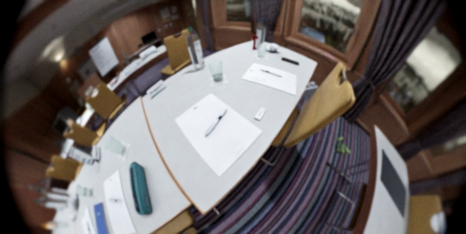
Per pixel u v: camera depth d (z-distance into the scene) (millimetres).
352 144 928
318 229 421
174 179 268
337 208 501
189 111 422
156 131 370
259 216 646
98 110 543
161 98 492
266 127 375
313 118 368
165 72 1251
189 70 645
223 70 611
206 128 373
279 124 380
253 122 389
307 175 832
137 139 342
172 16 2203
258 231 546
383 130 605
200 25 2296
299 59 745
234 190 814
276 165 939
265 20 1178
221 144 337
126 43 1575
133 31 1530
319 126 305
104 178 179
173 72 1196
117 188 179
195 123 386
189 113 416
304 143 1051
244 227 583
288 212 633
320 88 490
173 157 310
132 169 214
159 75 2118
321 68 1217
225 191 252
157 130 373
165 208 197
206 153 318
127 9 862
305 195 708
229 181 270
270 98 460
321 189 705
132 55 1871
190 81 562
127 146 312
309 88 1335
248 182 857
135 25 1451
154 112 434
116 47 1343
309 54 1228
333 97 274
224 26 2066
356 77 808
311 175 824
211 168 290
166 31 2474
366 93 687
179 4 2012
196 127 376
